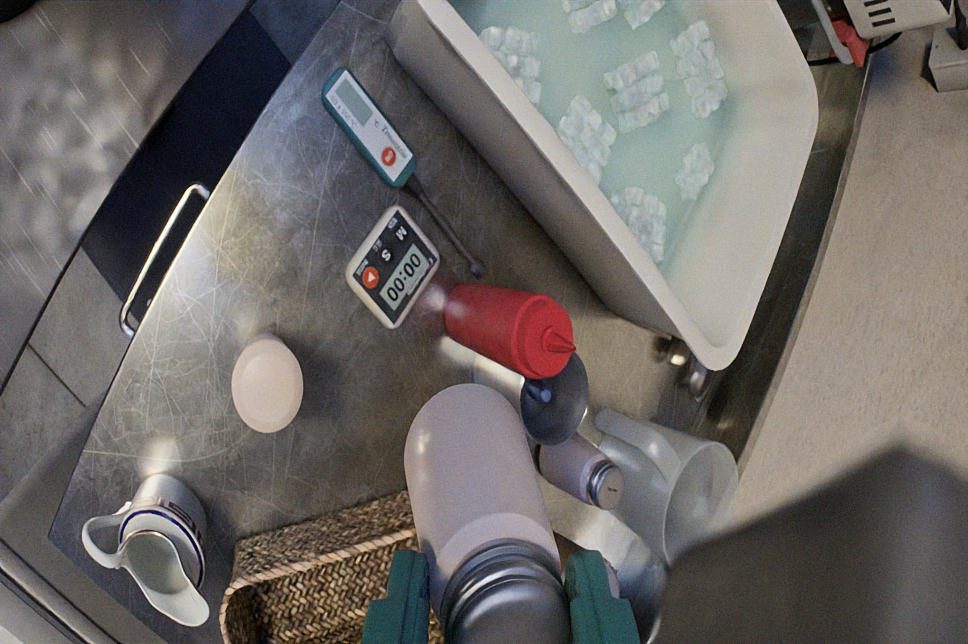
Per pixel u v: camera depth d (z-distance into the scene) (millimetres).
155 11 407
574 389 534
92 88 391
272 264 495
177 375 467
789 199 530
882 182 647
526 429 490
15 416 1038
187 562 393
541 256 606
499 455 198
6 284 370
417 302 555
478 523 169
